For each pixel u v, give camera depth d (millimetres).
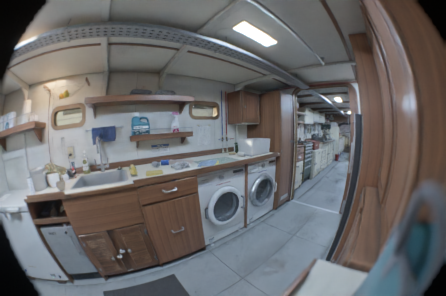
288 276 952
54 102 700
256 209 1932
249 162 1639
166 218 1077
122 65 1058
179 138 1763
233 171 1584
